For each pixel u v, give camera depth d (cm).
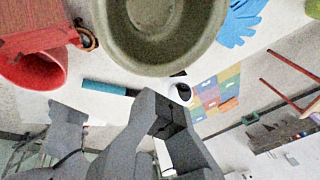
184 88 34.4
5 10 17.8
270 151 273.7
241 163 286.4
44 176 35.1
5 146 129.2
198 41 26.1
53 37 19.2
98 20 17.7
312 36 153.1
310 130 260.1
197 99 188.1
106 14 18.0
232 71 160.5
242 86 196.9
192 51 27.1
